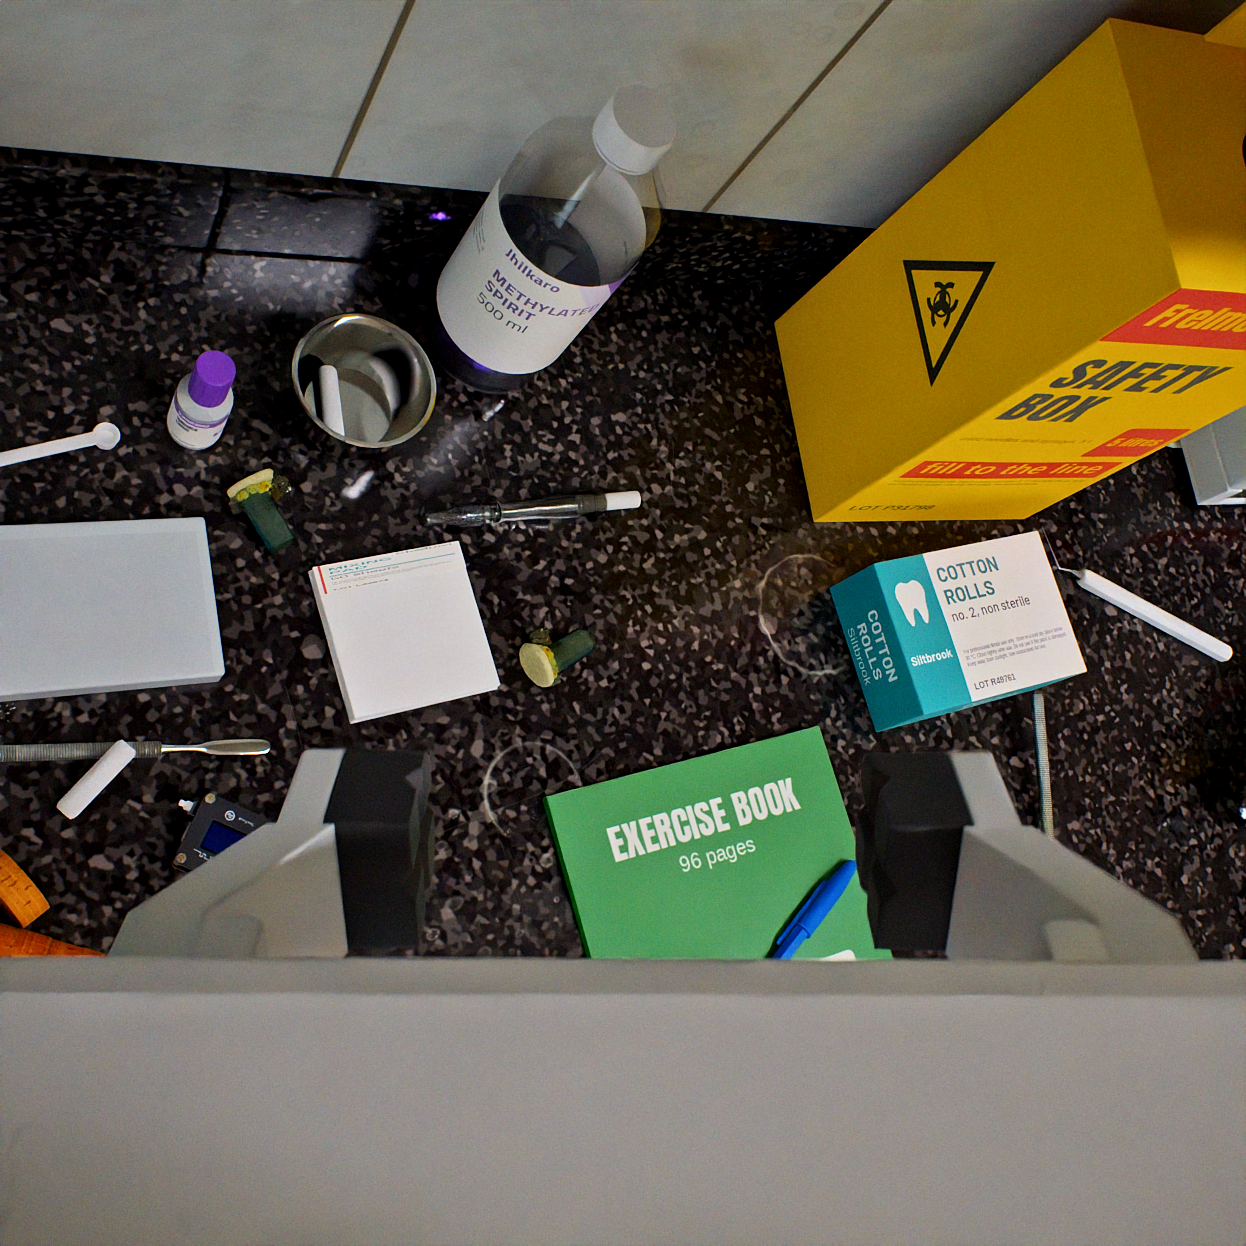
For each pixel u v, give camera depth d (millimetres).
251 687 656
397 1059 113
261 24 567
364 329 700
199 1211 101
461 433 737
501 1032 116
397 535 707
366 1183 103
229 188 659
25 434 646
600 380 782
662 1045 115
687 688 751
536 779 701
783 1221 100
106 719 626
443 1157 105
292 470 694
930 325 711
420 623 690
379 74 609
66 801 601
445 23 584
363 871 160
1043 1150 106
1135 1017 118
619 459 773
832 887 736
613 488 766
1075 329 624
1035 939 150
